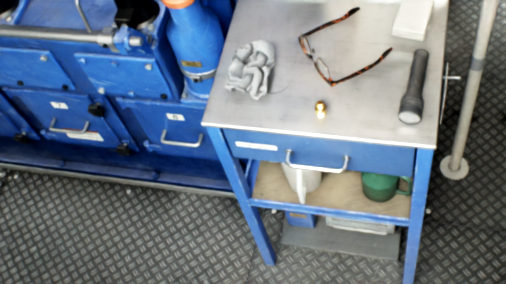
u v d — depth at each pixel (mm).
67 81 1695
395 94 1250
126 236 2149
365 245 1944
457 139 1905
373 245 1940
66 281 2100
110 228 2174
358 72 1279
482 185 2035
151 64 1534
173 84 1627
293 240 1991
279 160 1375
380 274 1942
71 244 2167
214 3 1605
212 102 1312
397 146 1218
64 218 2224
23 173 2351
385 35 1328
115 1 1450
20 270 2148
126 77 1612
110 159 2317
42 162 2435
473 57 1570
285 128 1251
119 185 2256
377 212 1549
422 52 1255
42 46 1592
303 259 2006
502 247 1923
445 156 2108
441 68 1264
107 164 2363
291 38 1365
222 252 2063
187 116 1859
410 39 1312
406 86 1255
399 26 1302
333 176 1618
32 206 2271
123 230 2162
